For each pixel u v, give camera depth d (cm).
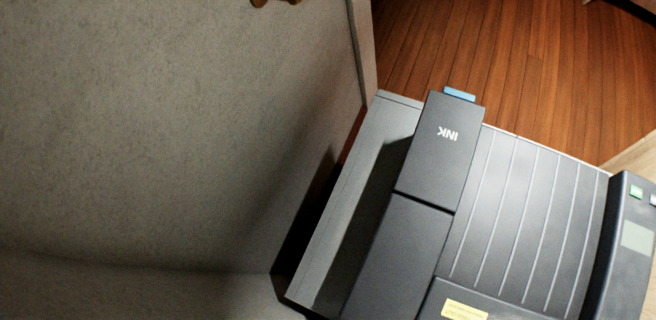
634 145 60.8
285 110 63.5
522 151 46.2
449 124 45.8
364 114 118.8
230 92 45.4
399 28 146.6
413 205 43.0
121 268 33.8
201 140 43.1
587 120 113.1
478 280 41.4
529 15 136.1
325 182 107.5
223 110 45.4
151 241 39.4
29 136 20.6
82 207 27.8
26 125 20.0
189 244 48.0
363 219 58.5
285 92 60.8
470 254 42.9
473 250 43.0
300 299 55.6
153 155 35.5
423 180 43.8
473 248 43.1
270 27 48.4
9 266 17.8
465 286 38.2
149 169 35.6
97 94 26.0
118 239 33.7
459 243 43.8
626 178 36.9
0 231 19.3
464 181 42.6
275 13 48.1
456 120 45.8
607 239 36.7
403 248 41.4
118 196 32.2
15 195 20.4
